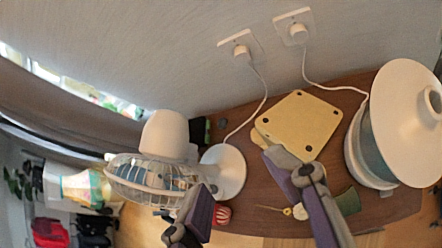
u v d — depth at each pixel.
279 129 0.307
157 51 0.333
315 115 0.318
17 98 0.164
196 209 0.066
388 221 0.169
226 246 1.179
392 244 0.379
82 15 0.191
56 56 0.265
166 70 0.401
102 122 0.411
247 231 0.383
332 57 0.319
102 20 0.221
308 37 0.245
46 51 0.232
